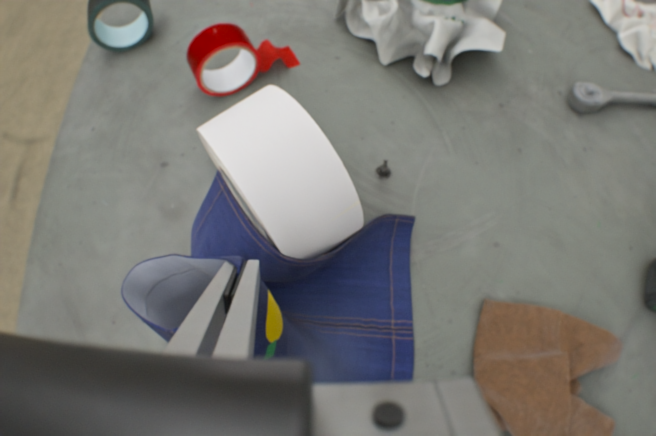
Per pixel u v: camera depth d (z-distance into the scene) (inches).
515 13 21.49
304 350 11.30
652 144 17.51
